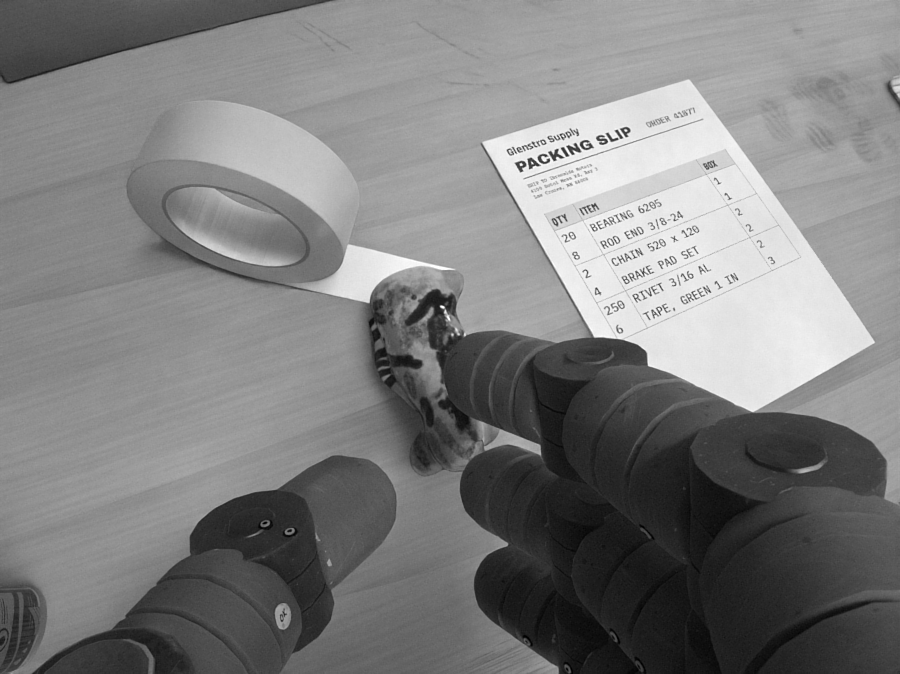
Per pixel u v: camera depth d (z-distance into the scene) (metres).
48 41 0.314
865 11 0.432
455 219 0.323
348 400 0.281
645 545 0.128
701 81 0.381
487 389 0.152
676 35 0.394
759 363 0.308
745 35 0.403
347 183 0.248
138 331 0.282
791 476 0.083
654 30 0.394
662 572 0.120
